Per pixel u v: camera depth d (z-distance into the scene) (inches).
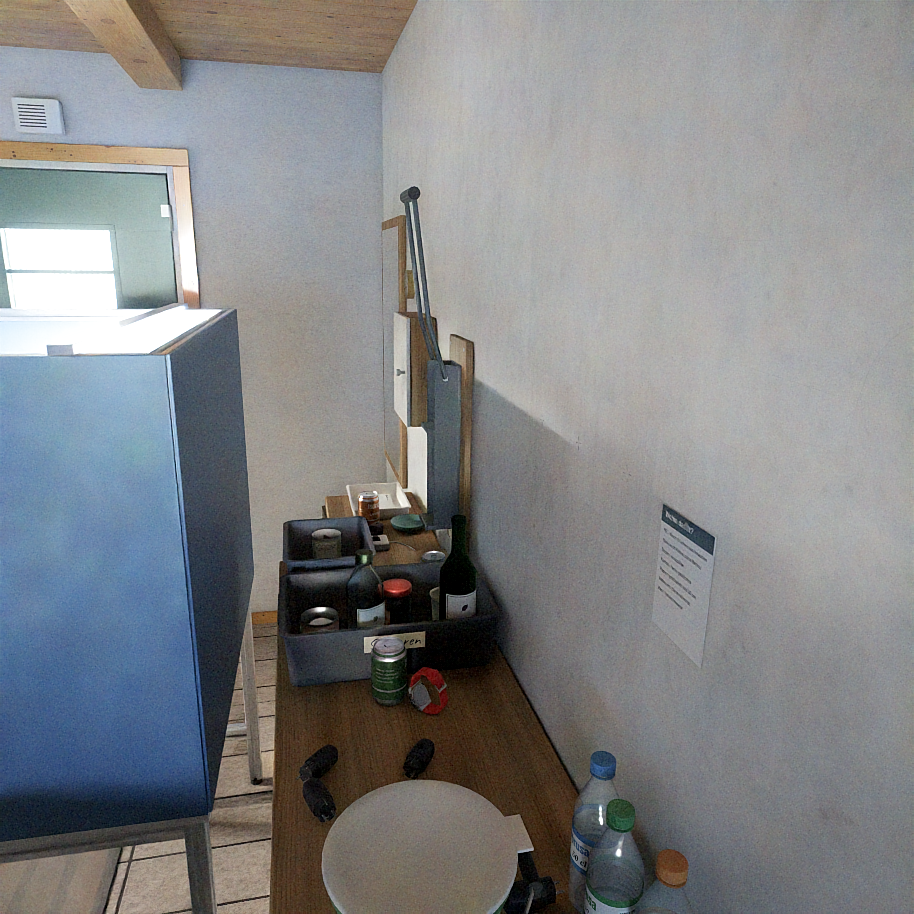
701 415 28.69
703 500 28.82
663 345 31.37
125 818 48.15
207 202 113.41
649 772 34.52
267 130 112.64
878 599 20.27
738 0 25.19
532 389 48.90
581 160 39.10
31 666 44.12
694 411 29.17
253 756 92.01
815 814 23.23
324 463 128.87
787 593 24.08
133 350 77.70
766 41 23.84
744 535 26.26
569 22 39.84
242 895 76.74
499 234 54.83
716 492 27.90
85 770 46.65
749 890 26.97
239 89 110.28
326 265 119.98
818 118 21.69
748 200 25.15
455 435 67.45
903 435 19.18
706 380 28.22
